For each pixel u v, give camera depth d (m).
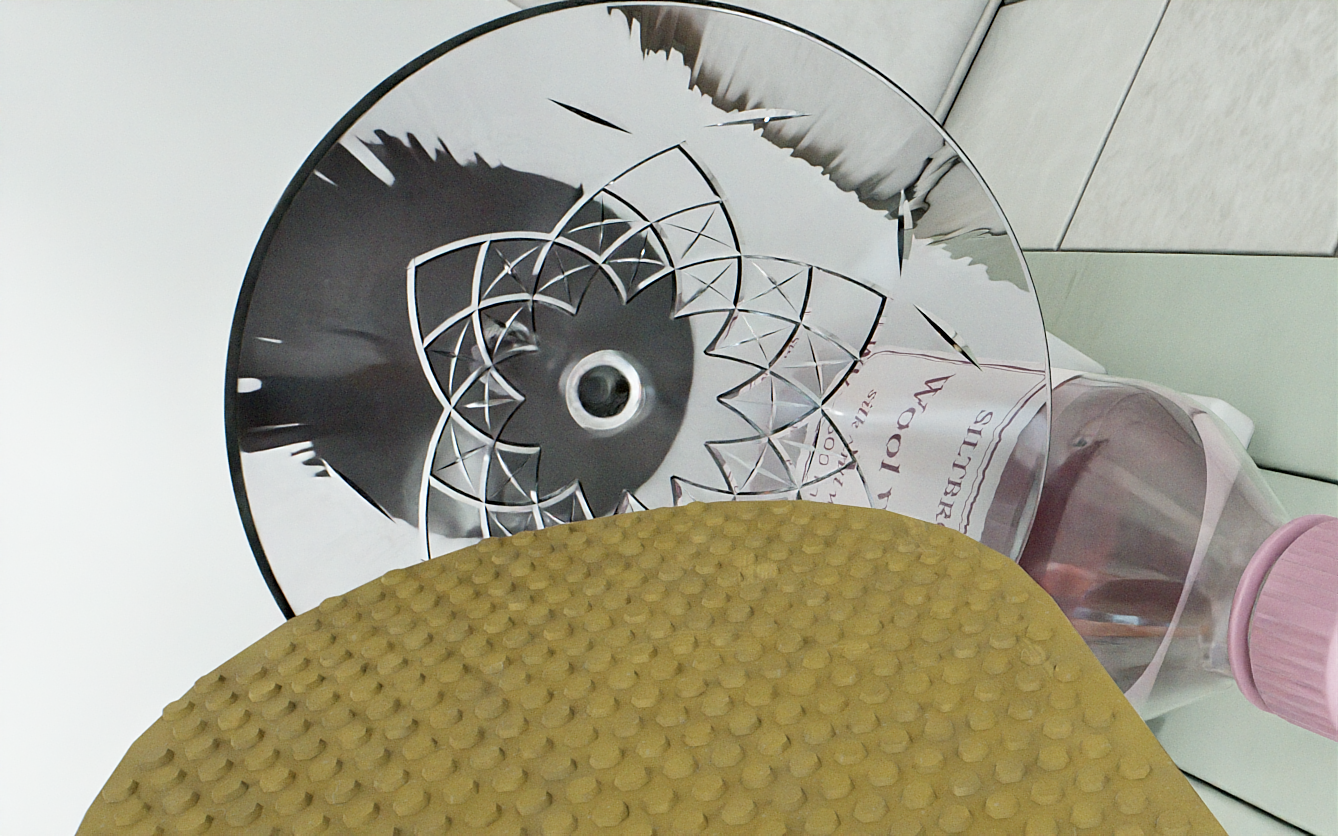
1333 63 0.379
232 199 0.199
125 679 0.203
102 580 0.197
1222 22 0.429
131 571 0.200
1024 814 0.094
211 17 0.188
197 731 0.094
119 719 0.203
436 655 0.106
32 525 0.186
